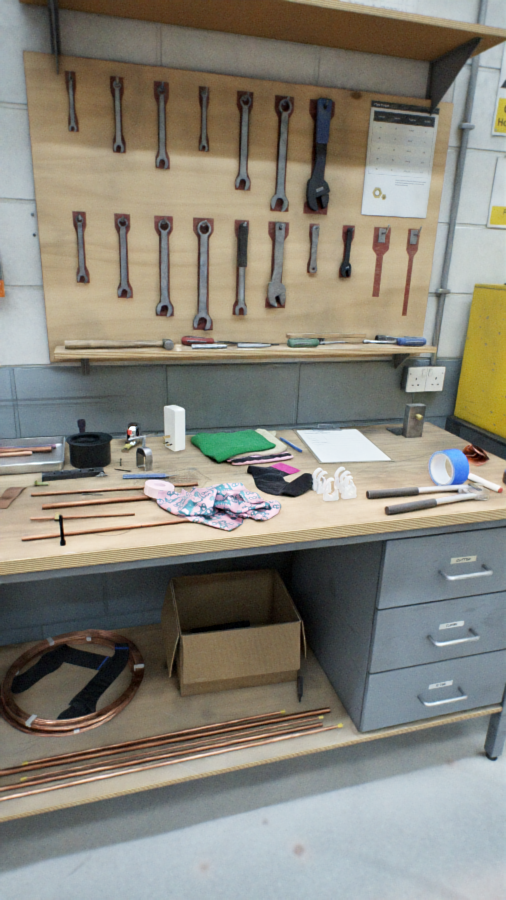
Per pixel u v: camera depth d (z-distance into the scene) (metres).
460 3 1.646
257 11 1.368
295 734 1.530
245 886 1.369
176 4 1.345
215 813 1.544
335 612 1.660
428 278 1.888
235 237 1.672
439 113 1.716
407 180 1.755
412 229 1.815
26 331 1.618
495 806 1.592
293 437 1.826
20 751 1.461
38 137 1.454
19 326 1.608
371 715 1.523
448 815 1.562
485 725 1.869
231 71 1.543
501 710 1.664
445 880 1.398
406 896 1.360
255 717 1.584
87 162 1.503
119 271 1.615
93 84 1.449
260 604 1.970
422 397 2.060
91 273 1.596
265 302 1.762
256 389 1.871
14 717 1.525
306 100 1.601
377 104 1.655
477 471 1.587
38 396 1.687
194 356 1.636
